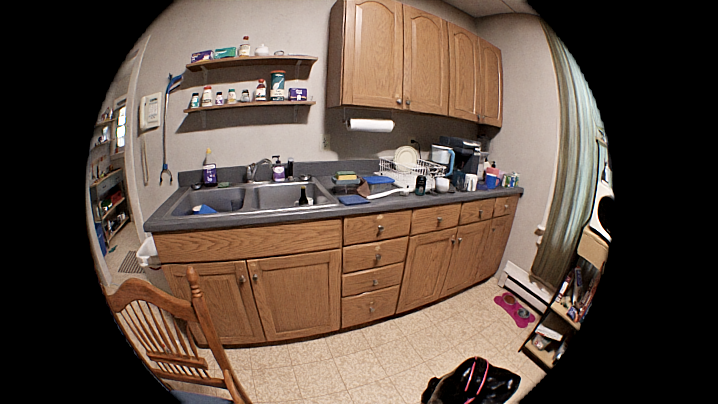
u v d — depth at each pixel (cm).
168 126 114.2
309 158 155.9
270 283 104.8
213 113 124.2
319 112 148.4
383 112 163.6
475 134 201.5
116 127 207.1
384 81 124.0
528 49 119.7
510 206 157.0
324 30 130.1
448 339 129.4
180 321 122.4
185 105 115.0
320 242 107.1
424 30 120.6
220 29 105.5
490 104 157.6
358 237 113.4
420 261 135.0
